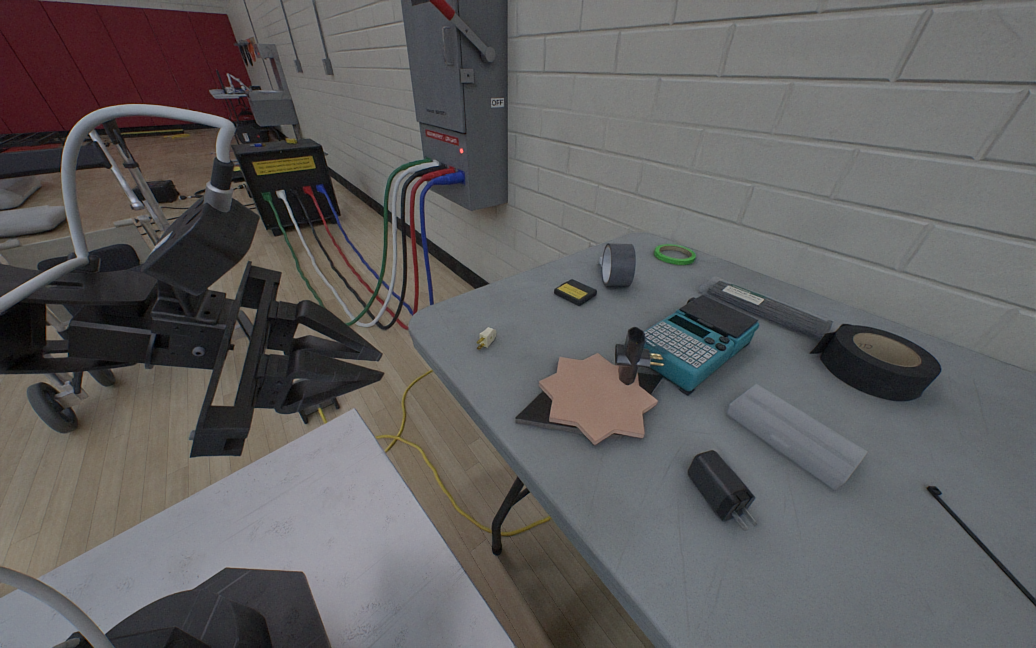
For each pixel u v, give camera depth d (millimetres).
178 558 393
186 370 1571
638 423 453
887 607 315
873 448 449
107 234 1256
